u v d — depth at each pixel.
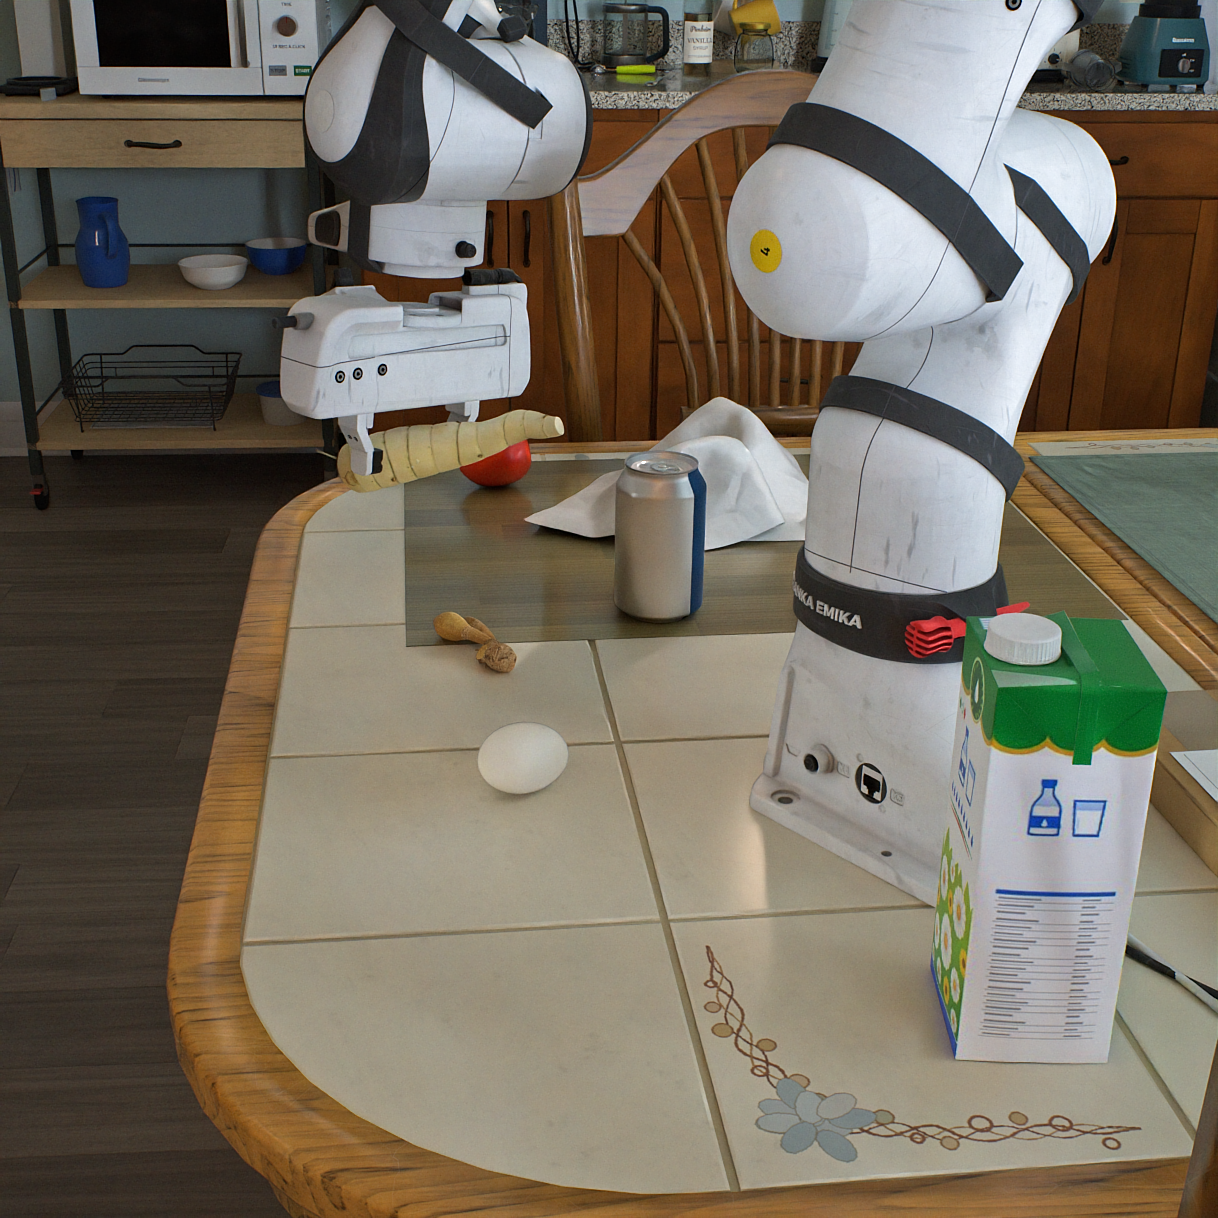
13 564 3.355
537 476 1.524
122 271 3.581
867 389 0.902
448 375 1.156
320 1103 0.726
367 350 1.101
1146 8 3.380
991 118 0.790
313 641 1.180
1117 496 1.491
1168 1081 0.747
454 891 0.884
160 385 3.987
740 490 1.385
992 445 0.885
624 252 3.346
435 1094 0.733
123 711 2.753
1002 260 0.835
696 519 1.186
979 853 0.716
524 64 0.995
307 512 1.429
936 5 0.779
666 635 1.195
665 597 1.198
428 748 1.034
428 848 0.924
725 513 1.374
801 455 1.592
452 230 1.088
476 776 1.001
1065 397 3.537
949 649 0.905
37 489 3.615
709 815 0.961
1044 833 0.709
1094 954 0.732
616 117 3.263
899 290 0.803
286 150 3.380
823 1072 0.750
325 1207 0.692
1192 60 3.358
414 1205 0.670
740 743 1.044
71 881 2.275
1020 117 0.879
